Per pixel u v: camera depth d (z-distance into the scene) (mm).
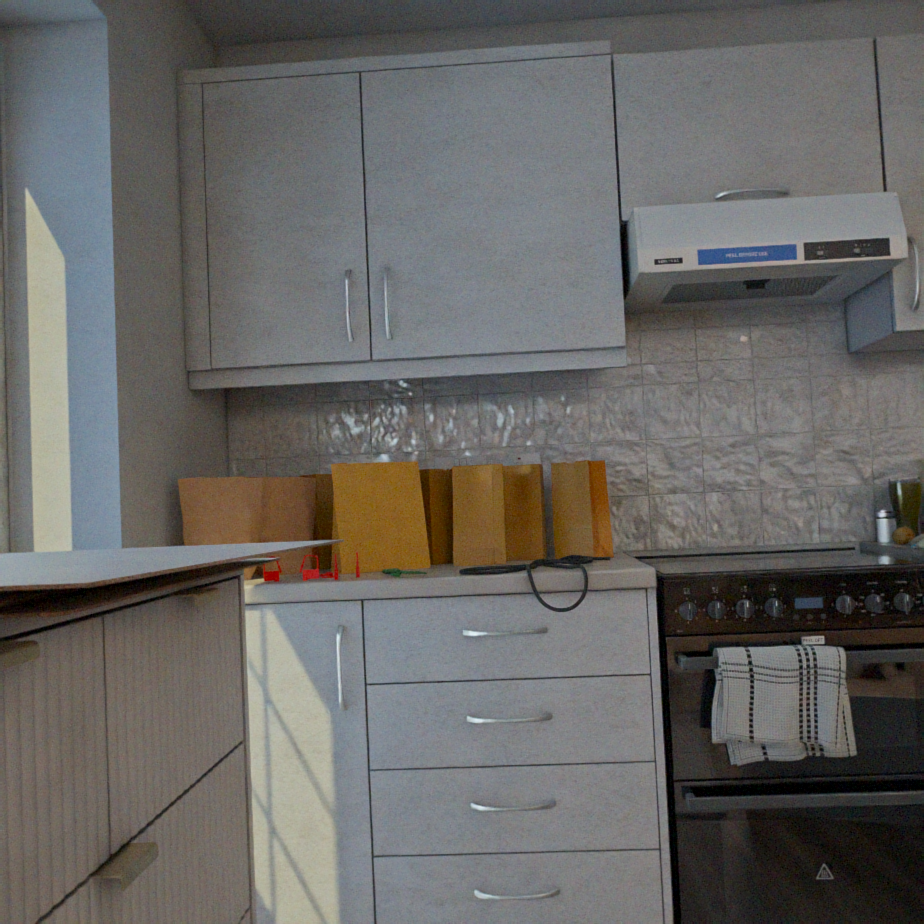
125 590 728
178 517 2172
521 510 2364
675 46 2551
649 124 2224
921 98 2190
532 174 2235
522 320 2221
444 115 2253
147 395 2024
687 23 2552
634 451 2504
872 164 2190
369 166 2258
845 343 2484
